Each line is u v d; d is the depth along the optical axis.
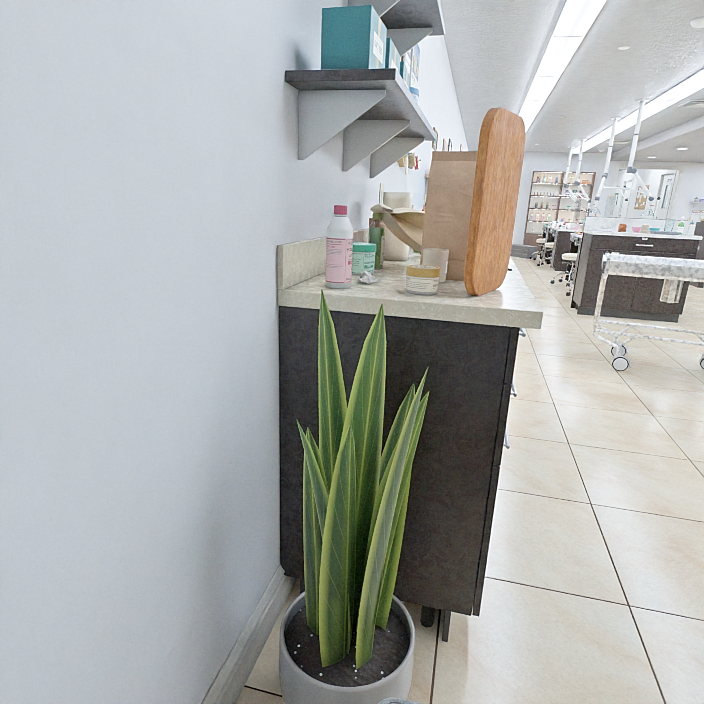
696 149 9.064
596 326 3.609
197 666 0.956
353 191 1.730
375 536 0.854
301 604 1.109
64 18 0.509
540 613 1.413
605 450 2.394
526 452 2.343
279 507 1.323
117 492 0.670
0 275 0.471
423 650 1.281
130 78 0.611
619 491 2.047
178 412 0.796
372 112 1.379
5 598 0.515
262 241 1.039
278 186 1.089
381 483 0.935
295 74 1.049
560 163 11.970
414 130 1.685
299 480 1.280
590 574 1.573
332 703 0.904
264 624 1.261
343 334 1.141
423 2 1.540
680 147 8.881
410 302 1.073
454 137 6.652
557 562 1.620
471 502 1.179
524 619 1.390
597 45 4.103
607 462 2.280
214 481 0.943
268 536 1.264
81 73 0.538
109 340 0.624
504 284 1.349
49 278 0.526
